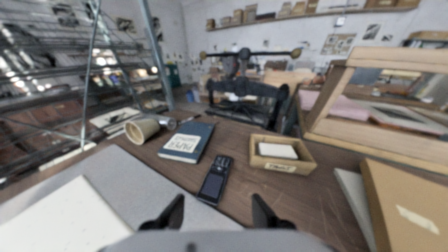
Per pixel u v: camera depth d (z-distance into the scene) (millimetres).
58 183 234
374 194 185
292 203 205
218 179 238
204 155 320
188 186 239
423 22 2070
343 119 500
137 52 3851
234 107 767
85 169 270
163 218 72
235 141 373
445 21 1900
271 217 73
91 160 297
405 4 1968
